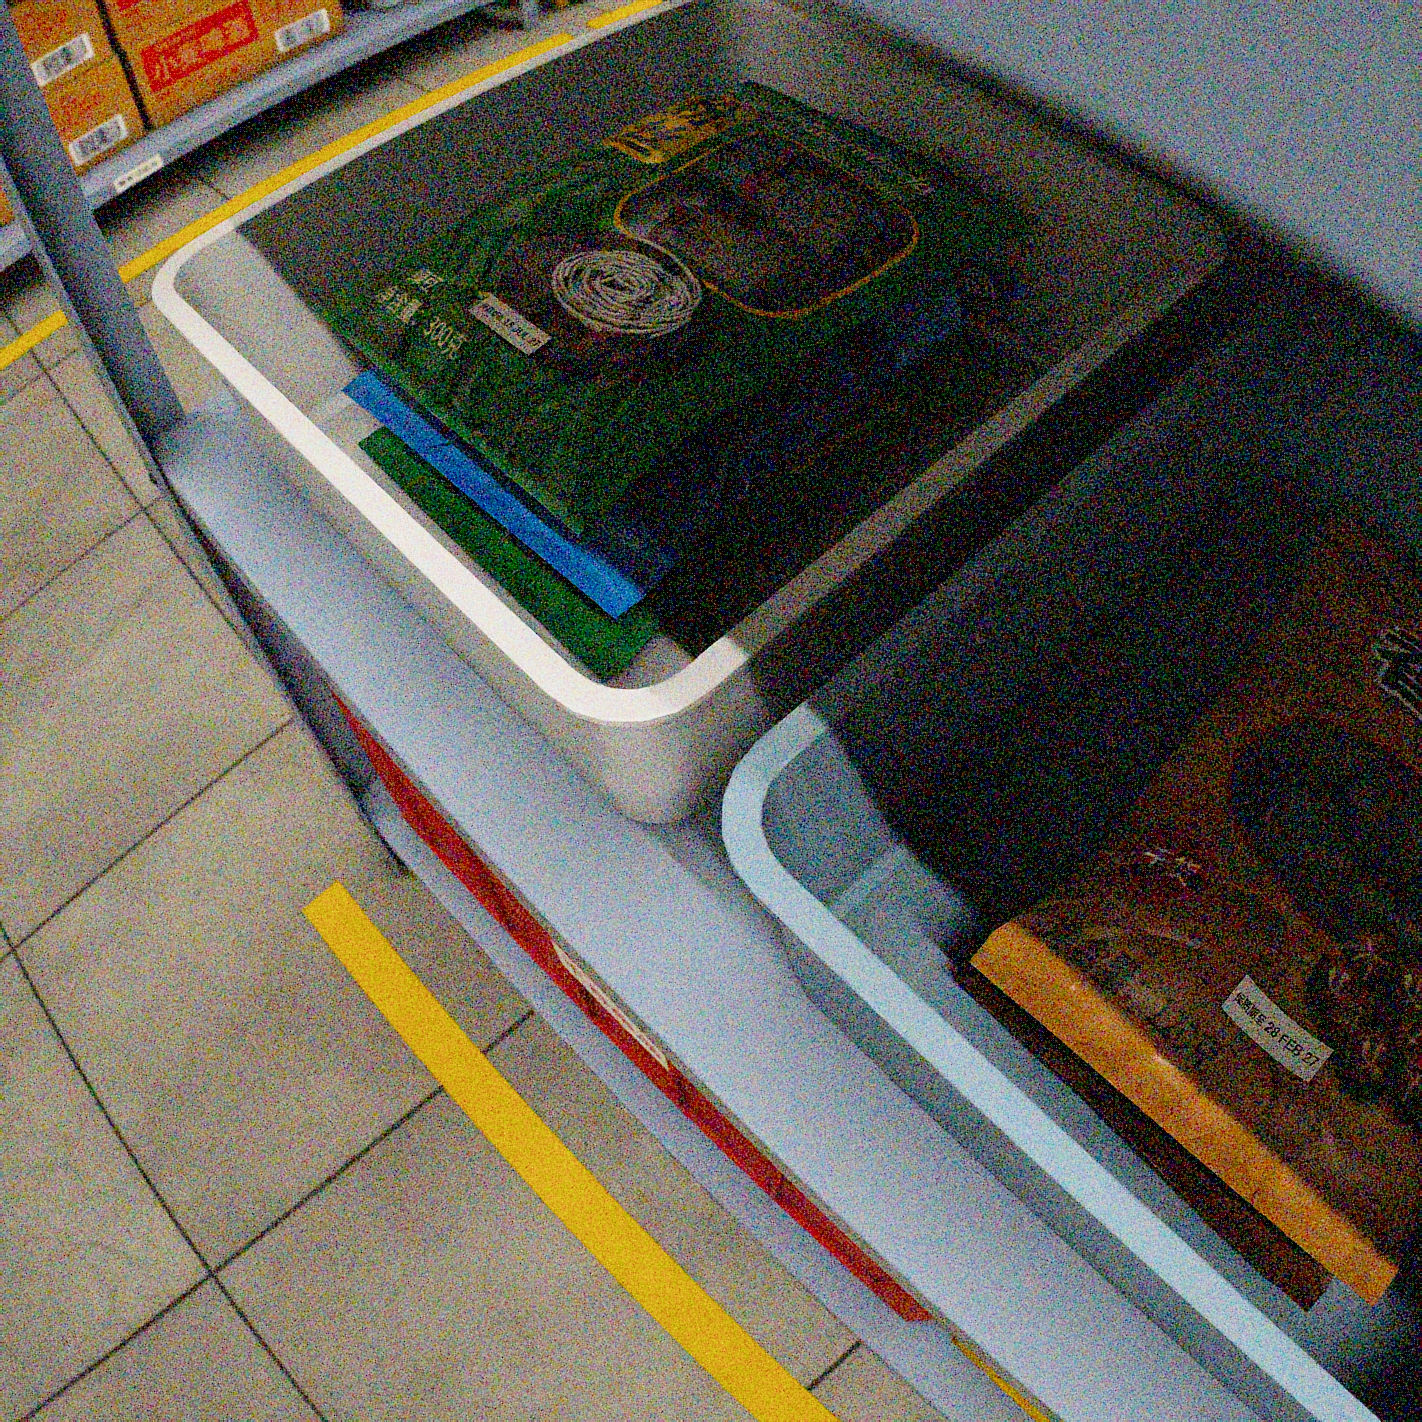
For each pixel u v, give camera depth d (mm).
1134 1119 368
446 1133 938
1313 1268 335
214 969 1016
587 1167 921
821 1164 394
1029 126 497
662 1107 830
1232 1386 322
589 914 446
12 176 427
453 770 480
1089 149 486
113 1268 868
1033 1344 354
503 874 460
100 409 1412
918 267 459
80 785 1120
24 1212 890
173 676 1184
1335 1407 226
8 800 1114
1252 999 329
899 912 437
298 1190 911
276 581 535
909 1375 718
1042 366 582
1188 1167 358
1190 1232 366
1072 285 540
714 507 453
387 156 514
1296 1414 277
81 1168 915
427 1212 902
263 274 507
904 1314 707
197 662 1192
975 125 520
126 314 528
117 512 1312
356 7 1762
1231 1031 330
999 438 389
